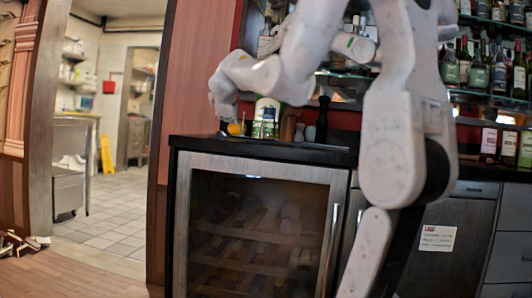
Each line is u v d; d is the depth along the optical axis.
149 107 6.997
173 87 1.876
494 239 1.059
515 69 1.415
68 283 1.689
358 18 1.539
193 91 1.859
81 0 4.437
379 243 0.748
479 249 1.087
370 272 0.760
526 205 1.036
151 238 1.913
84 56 4.746
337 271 1.210
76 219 2.844
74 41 2.659
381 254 0.748
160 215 1.905
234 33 1.818
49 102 2.227
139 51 6.855
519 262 1.040
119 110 5.403
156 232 1.912
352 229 1.159
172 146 1.228
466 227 1.095
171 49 1.874
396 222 0.730
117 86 5.403
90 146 2.976
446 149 0.747
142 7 4.864
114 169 5.443
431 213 1.116
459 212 1.099
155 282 1.920
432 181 0.693
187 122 1.867
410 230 0.769
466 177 1.059
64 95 4.757
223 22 1.826
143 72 6.739
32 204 2.106
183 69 1.865
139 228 2.932
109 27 5.355
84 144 2.925
